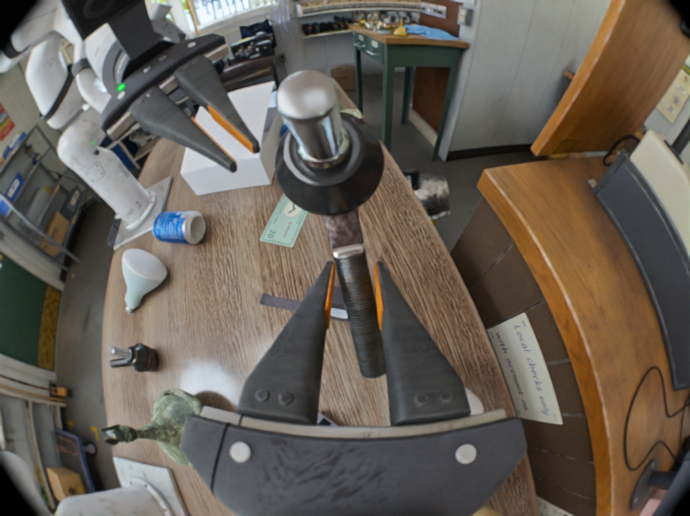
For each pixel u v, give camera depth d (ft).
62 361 3.017
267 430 0.189
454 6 2.375
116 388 0.892
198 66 0.320
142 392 0.906
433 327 1.062
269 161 1.501
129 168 6.594
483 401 0.874
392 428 0.197
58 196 4.135
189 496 0.631
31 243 2.727
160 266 1.205
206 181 1.460
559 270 0.700
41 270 3.171
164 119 0.299
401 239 1.290
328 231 0.407
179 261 1.307
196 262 1.295
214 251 1.323
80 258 4.746
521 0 1.687
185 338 1.075
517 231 0.863
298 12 4.928
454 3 2.322
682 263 0.342
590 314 0.604
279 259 1.272
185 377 0.973
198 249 1.339
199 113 1.417
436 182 3.301
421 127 5.679
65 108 0.475
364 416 0.895
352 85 7.085
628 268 0.662
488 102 3.853
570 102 0.620
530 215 0.821
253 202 1.482
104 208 5.749
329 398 0.939
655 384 0.366
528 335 0.999
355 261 0.406
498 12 2.015
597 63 0.378
